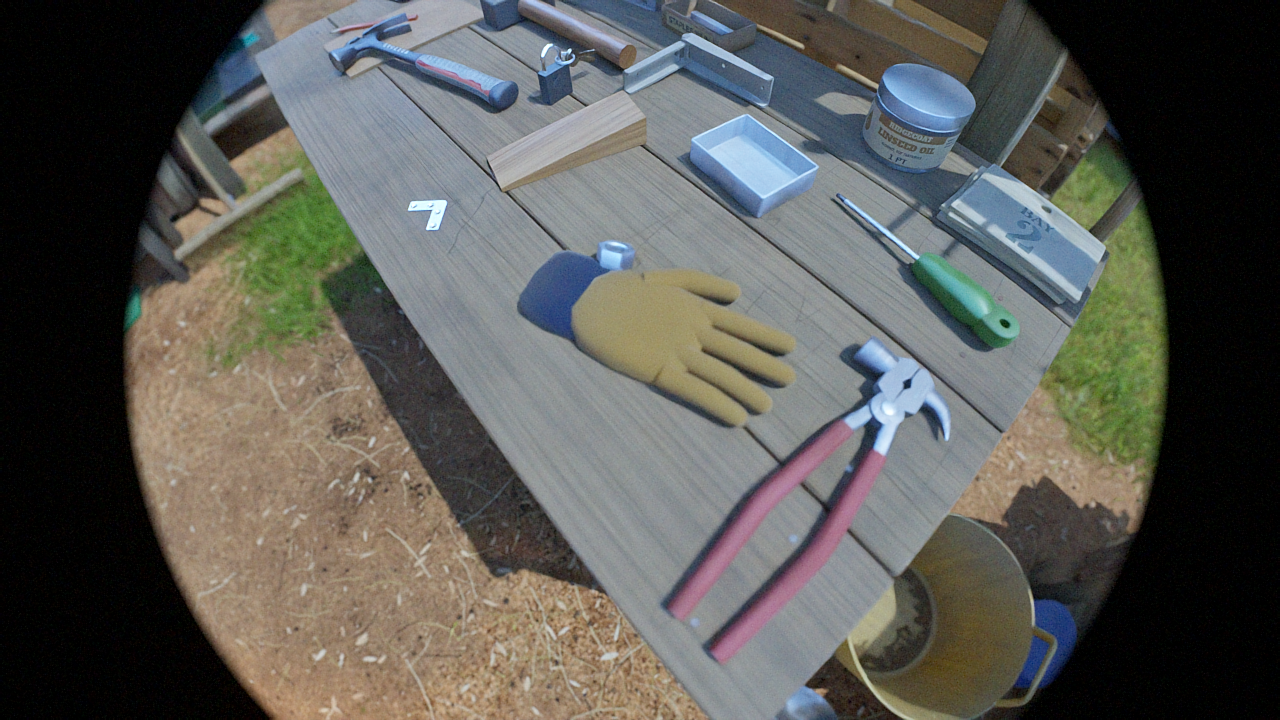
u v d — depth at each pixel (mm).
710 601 288
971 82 520
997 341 354
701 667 270
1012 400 349
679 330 358
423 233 443
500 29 635
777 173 470
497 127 521
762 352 351
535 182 474
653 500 320
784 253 428
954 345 374
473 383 365
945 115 409
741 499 319
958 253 422
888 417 329
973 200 424
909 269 413
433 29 645
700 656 273
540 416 351
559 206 456
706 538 307
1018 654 725
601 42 552
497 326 390
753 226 441
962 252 423
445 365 373
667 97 542
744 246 428
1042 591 951
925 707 754
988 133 543
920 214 446
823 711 889
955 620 935
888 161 475
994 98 509
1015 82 475
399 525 1122
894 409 330
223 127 1717
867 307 393
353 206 466
